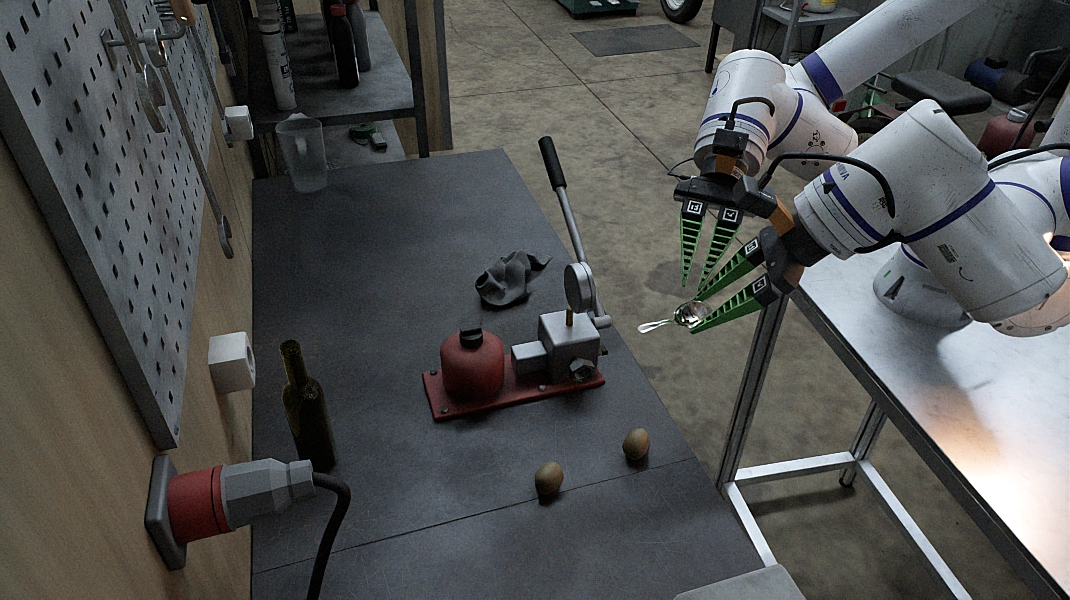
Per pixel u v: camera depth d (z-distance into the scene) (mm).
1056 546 1022
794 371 2621
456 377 1187
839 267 1564
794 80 1126
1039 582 1008
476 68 5080
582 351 1238
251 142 1947
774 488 2201
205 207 1153
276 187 1850
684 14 5834
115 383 600
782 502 2161
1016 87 4397
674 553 1019
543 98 4660
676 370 2615
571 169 3871
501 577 986
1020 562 1036
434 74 3755
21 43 495
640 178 3799
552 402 1251
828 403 2494
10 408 423
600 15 6140
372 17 2698
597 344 1239
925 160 716
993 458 1146
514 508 1075
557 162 1380
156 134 833
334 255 1606
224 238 832
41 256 503
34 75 506
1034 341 1375
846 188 761
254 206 1771
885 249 1624
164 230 789
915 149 719
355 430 1194
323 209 1766
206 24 1453
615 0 5897
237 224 1473
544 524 1054
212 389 957
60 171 518
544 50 5407
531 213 1766
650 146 4111
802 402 2496
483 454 1156
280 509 670
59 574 447
